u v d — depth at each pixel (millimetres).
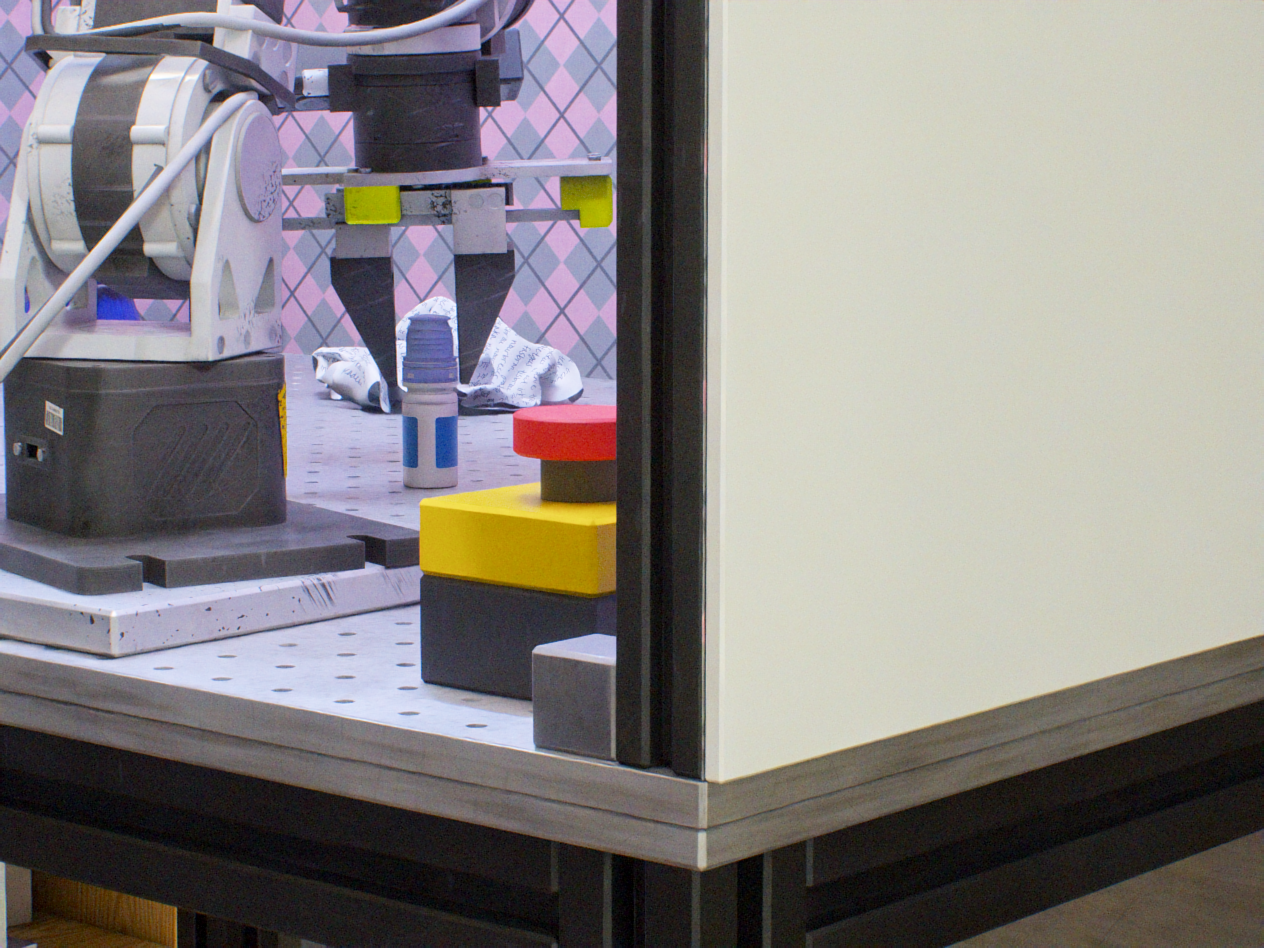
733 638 767
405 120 1284
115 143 1023
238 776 899
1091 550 893
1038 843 929
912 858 883
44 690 936
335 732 855
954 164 824
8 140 1893
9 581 989
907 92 805
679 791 776
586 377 1837
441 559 888
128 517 1020
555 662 803
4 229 1896
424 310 1704
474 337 1330
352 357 1704
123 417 1016
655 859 785
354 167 1297
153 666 924
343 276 1313
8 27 1886
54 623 951
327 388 1696
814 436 786
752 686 775
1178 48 908
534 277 1856
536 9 1835
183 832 934
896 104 802
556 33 1827
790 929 822
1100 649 901
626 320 774
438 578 891
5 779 988
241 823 902
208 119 1021
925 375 822
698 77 752
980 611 851
